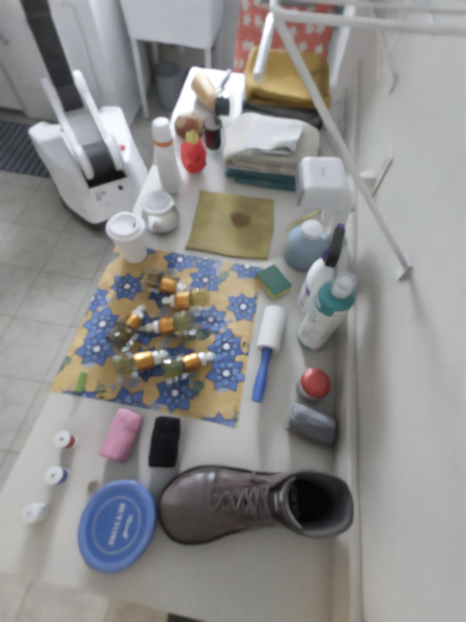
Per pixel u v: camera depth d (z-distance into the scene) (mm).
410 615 381
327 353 771
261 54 317
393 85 773
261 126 999
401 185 613
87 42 2060
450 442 357
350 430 604
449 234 428
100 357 755
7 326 1775
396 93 748
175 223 915
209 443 672
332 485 527
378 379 555
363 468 559
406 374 468
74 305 1843
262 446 671
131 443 634
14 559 583
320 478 547
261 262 896
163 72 2637
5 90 2461
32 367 1669
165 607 555
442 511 354
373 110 911
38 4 1434
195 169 1018
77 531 556
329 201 665
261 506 496
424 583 365
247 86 1068
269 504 486
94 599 1256
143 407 703
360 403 615
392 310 548
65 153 1874
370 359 603
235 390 723
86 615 1235
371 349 606
